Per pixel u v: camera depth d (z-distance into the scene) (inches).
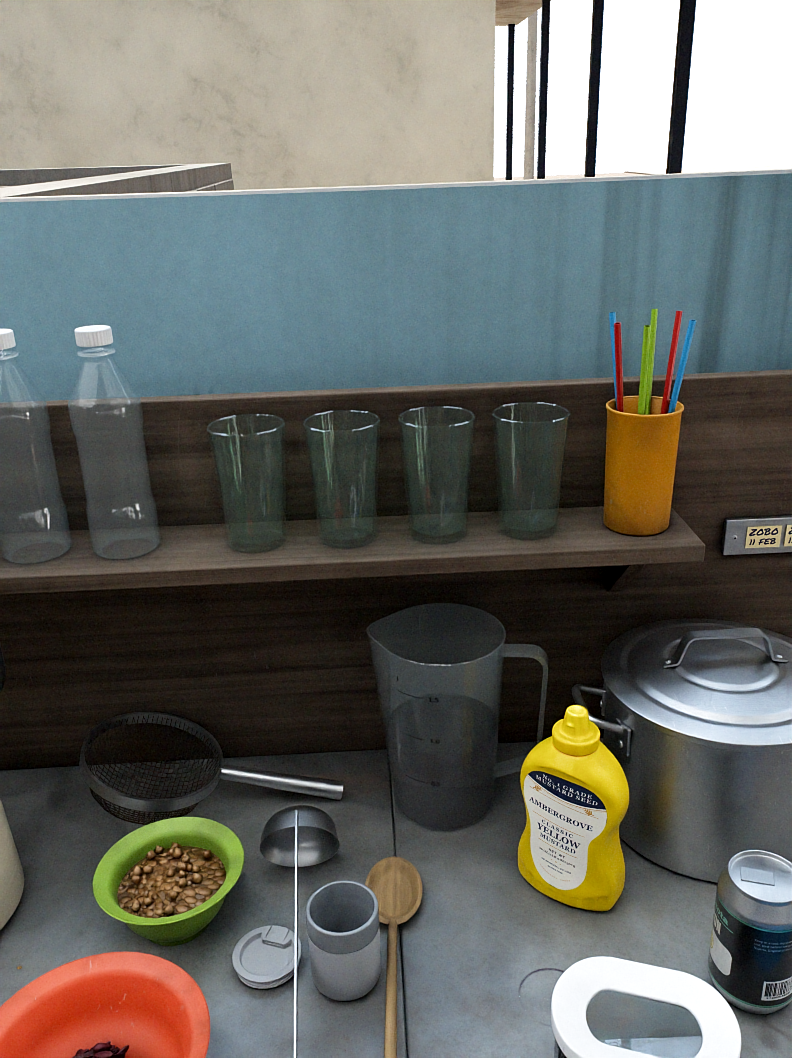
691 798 32.62
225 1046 28.34
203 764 41.24
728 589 39.36
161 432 35.69
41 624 38.63
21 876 33.99
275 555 34.07
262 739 41.28
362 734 41.40
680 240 37.39
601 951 31.14
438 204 36.47
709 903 32.93
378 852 35.77
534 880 33.49
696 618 39.83
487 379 39.24
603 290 38.02
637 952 31.06
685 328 38.77
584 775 30.66
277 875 34.83
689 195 36.75
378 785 39.48
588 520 36.21
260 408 35.49
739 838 32.68
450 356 38.80
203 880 32.17
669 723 32.03
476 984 30.08
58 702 40.10
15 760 41.15
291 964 30.41
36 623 38.60
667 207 36.88
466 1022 28.82
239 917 33.01
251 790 39.46
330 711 40.87
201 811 38.33
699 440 36.74
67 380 38.52
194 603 38.56
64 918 33.27
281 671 39.99
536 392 35.70
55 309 37.41
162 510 36.92
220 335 38.07
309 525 36.66
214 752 39.36
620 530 34.74
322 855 35.14
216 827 33.98
